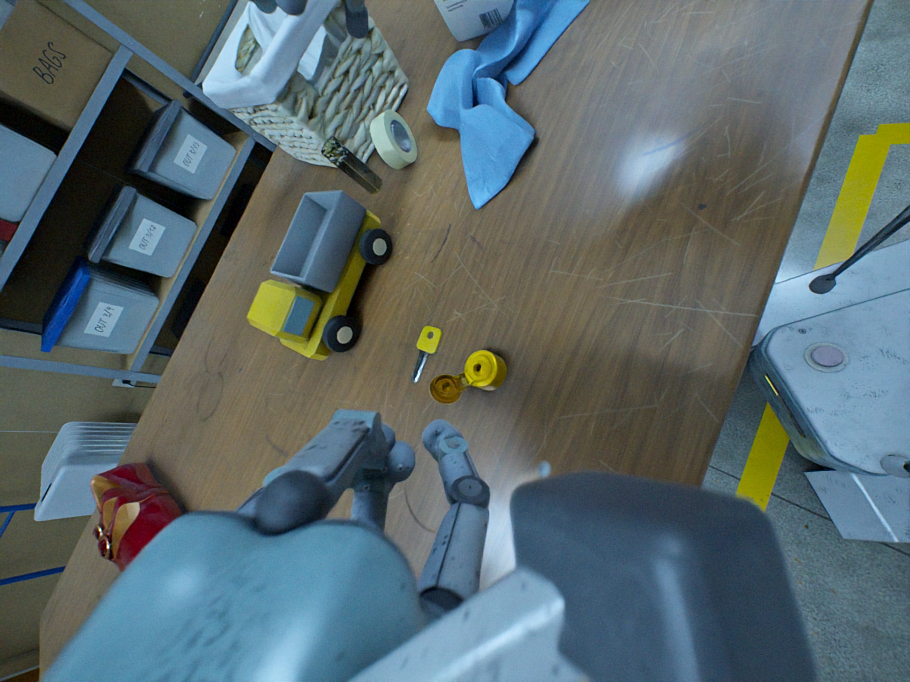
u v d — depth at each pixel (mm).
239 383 440
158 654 51
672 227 208
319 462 84
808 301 627
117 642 53
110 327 1305
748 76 211
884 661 545
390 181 392
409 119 410
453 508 114
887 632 551
